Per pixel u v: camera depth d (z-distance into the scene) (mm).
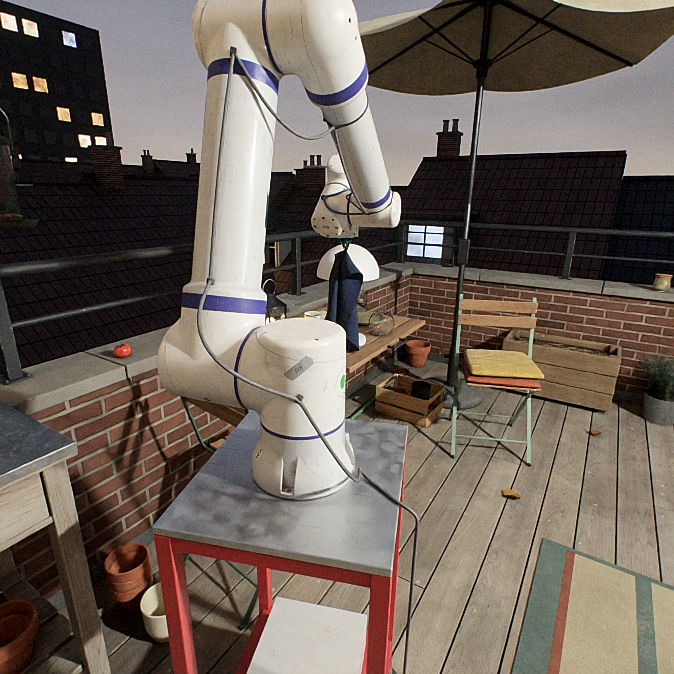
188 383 791
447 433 2607
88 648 1007
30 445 858
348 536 684
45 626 1113
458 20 2550
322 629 1093
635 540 1814
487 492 2096
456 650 1369
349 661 1019
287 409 732
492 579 1623
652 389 2770
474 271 3438
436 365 3637
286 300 2443
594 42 2467
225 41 752
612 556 1732
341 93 823
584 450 2450
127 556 1501
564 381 2908
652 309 2820
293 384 715
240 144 763
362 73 821
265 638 1069
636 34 2133
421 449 2441
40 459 820
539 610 1499
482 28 2634
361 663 1072
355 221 1285
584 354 2801
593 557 1720
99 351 1646
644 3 1812
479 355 2314
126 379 1553
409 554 1731
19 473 793
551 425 2711
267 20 727
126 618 1459
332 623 1108
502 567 1675
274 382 726
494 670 1313
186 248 1861
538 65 2803
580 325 3066
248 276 797
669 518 1941
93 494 1523
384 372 3483
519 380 2123
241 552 678
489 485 2147
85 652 1004
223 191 765
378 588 641
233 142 760
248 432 975
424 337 3727
